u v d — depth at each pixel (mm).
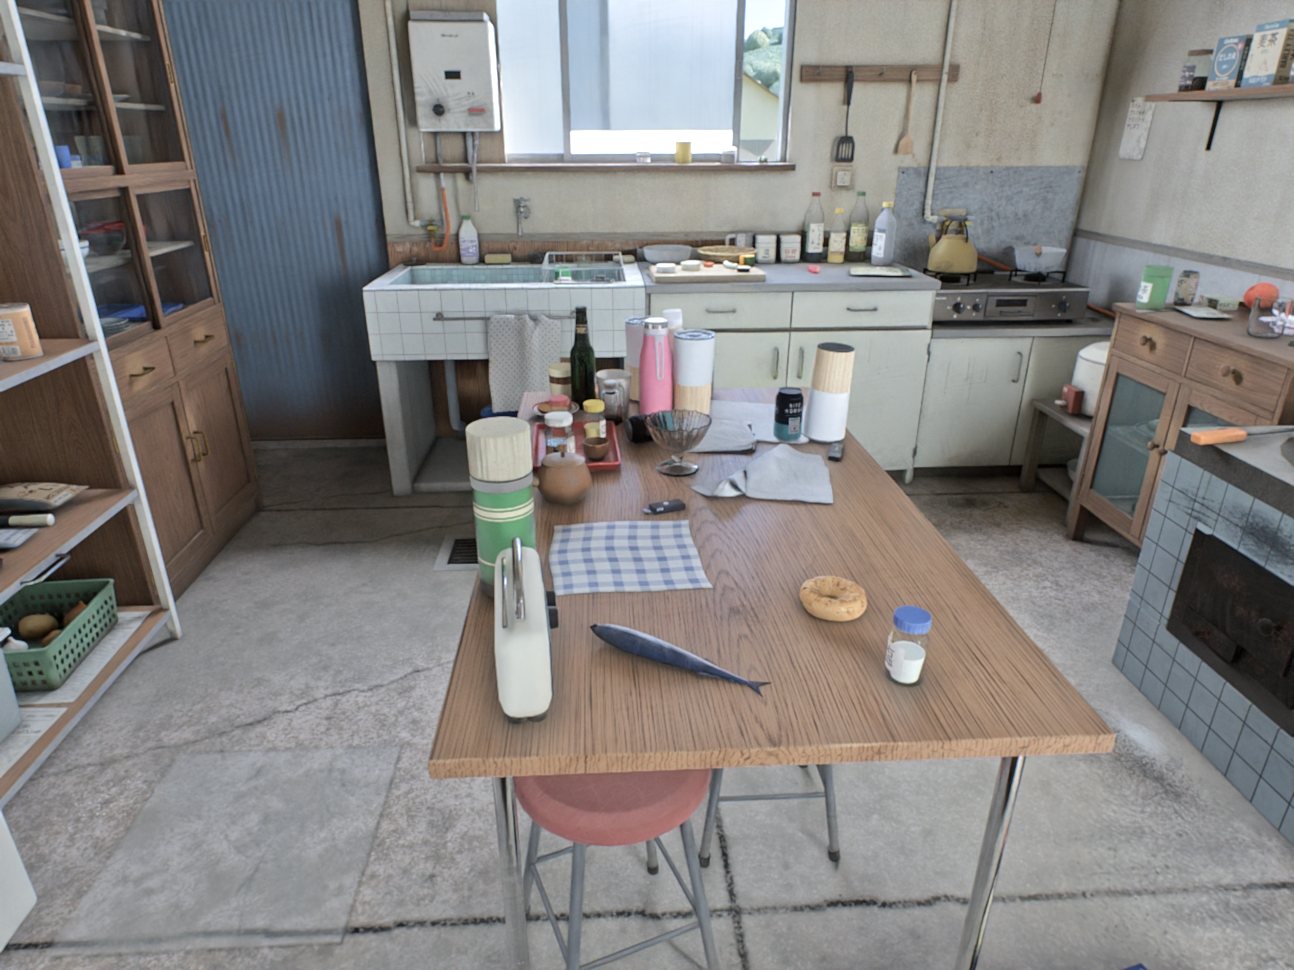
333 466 3451
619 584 1146
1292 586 1571
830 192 3347
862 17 3102
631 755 836
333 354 3636
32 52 2420
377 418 3761
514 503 1060
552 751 838
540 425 1734
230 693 2045
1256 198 2507
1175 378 2278
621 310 2896
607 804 1117
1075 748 863
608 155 3285
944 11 3108
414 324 2877
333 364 3651
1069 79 3226
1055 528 2887
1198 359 2191
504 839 942
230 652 2207
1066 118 3282
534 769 836
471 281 3325
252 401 3699
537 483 1385
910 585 1144
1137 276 3065
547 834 1628
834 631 1039
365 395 3713
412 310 2857
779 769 1793
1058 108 3266
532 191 3285
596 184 3288
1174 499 1897
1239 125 2566
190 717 1961
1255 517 1664
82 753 1847
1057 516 2978
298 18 3120
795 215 3376
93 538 2203
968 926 1052
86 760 1826
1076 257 3450
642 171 3205
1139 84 3029
